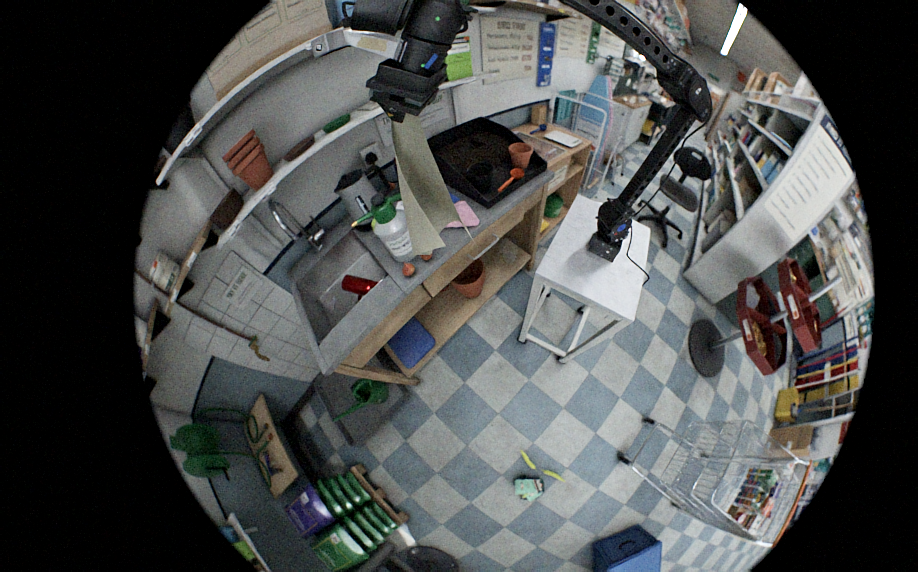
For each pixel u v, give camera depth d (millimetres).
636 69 1679
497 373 1366
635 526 774
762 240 830
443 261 724
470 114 964
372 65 434
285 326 795
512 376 1357
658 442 1087
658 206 2122
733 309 1376
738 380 1194
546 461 1102
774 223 679
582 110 1524
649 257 1776
